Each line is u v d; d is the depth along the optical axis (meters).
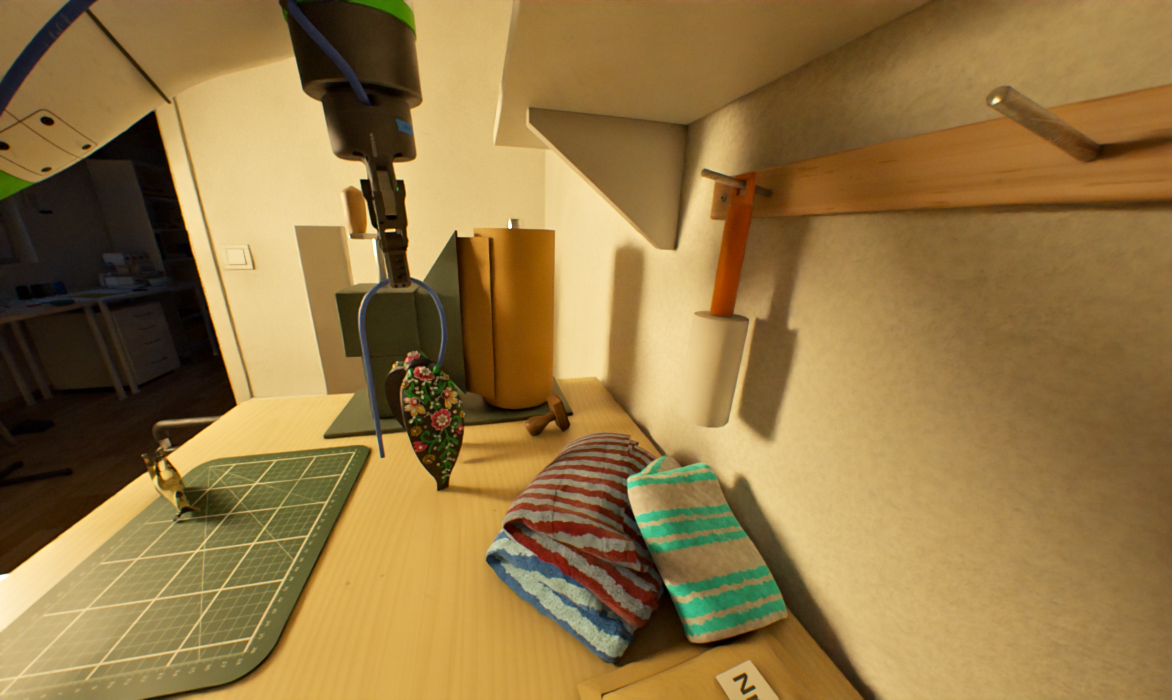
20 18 0.234
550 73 0.297
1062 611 0.156
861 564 0.249
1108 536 0.143
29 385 2.427
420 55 1.122
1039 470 0.163
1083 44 0.141
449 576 0.320
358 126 0.293
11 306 2.109
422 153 1.210
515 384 0.591
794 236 0.290
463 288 0.568
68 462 1.802
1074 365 0.151
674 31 0.230
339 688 0.237
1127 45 0.131
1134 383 0.135
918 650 0.215
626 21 0.221
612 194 0.427
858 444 0.248
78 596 0.284
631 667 0.246
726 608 0.262
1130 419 0.137
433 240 1.306
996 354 0.176
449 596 0.302
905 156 0.194
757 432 0.342
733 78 0.295
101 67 0.268
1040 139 0.144
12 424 2.134
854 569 0.254
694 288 0.432
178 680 0.233
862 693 0.250
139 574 0.306
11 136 0.251
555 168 1.144
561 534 0.290
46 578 0.300
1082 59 0.142
